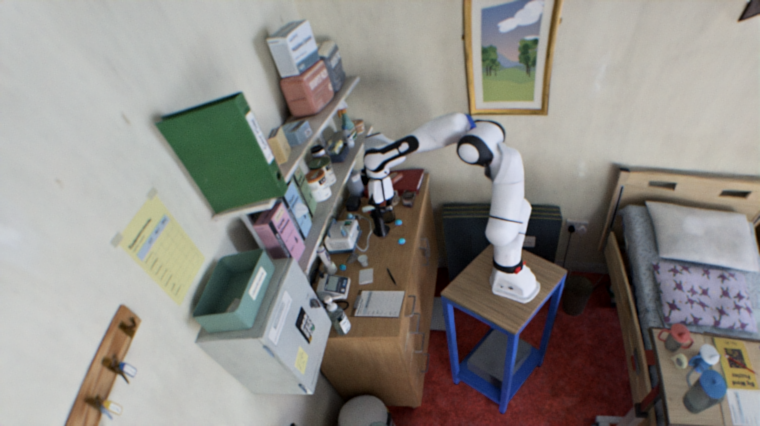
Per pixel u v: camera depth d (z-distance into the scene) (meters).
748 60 1.178
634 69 1.220
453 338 1.856
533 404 2.209
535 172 1.852
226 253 1.066
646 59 1.189
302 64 1.010
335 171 1.444
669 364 1.182
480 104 1.483
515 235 1.201
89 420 0.629
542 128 1.565
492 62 1.273
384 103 1.527
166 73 0.695
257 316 0.975
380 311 1.543
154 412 0.848
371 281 1.619
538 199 2.038
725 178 1.558
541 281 1.509
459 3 1.109
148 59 0.658
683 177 1.533
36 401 0.522
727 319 1.497
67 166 0.535
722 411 1.086
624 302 1.863
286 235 1.112
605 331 2.333
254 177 0.838
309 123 1.141
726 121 1.335
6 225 0.470
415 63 1.315
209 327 0.951
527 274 1.428
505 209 1.120
